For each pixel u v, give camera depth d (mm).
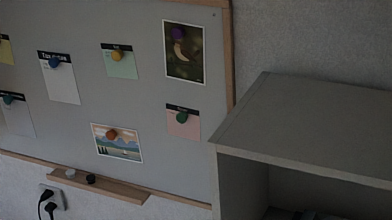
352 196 1327
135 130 1557
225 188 1155
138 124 1543
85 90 1565
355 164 990
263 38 1266
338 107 1141
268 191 1426
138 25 1379
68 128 1672
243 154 1053
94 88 1546
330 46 1207
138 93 1487
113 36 1429
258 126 1105
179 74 1398
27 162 1860
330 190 1345
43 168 1839
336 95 1178
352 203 1337
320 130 1080
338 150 1026
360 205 1330
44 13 1489
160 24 1350
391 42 1146
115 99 1533
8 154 1851
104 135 1619
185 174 1561
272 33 1250
